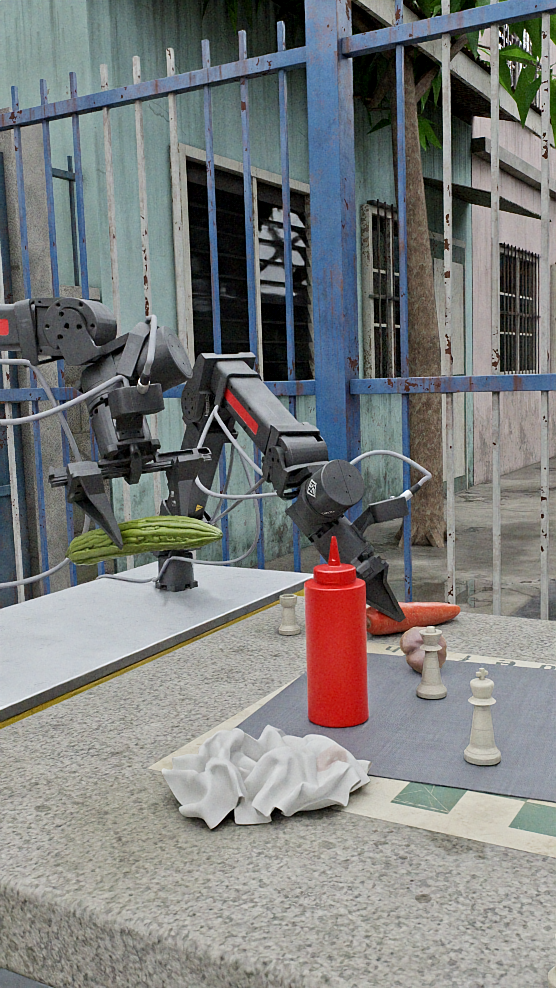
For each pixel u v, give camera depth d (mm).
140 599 1585
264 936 593
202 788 738
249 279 2677
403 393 2492
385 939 586
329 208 2490
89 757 882
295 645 1221
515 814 742
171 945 597
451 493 2461
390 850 693
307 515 1218
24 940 663
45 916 650
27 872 680
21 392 3139
